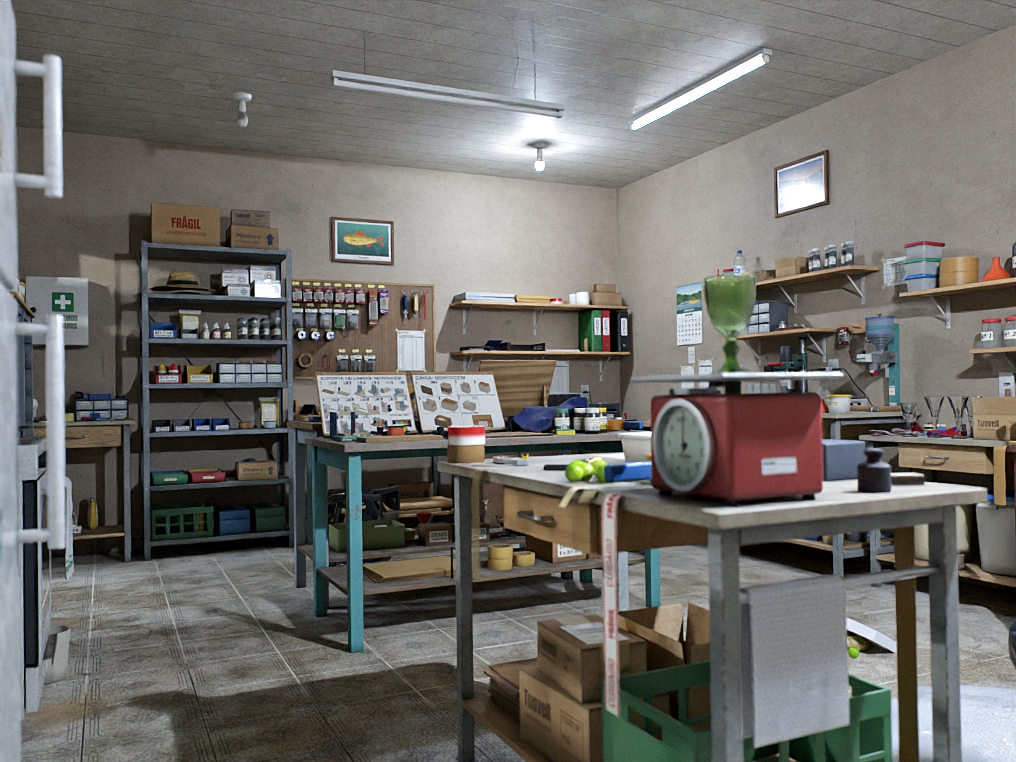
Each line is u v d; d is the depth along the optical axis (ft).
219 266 19.100
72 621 12.469
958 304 14.200
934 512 4.943
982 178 13.793
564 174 21.971
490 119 17.491
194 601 13.585
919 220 14.865
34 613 8.088
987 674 9.548
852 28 13.354
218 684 9.616
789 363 16.681
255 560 16.945
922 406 14.843
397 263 20.878
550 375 14.704
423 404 13.186
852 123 16.176
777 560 16.131
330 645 11.059
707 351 20.129
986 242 13.740
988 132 13.693
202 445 18.877
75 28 12.918
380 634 11.534
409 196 21.042
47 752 7.825
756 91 16.098
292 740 8.011
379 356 20.565
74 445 16.596
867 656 10.257
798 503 4.435
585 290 23.136
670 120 17.737
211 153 19.072
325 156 19.989
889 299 15.448
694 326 20.529
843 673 4.610
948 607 4.979
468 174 21.727
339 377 12.865
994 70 13.591
